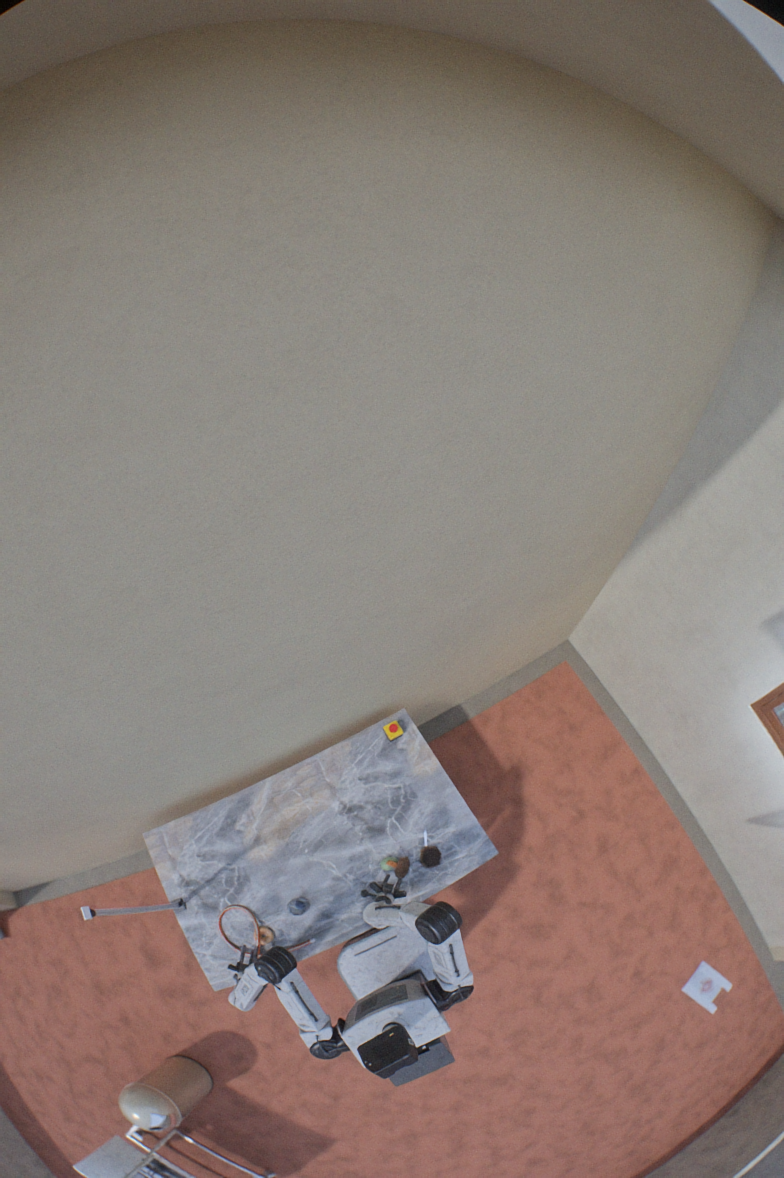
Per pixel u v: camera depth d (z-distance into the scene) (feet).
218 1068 4.593
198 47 0.475
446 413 2.802
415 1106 4.282
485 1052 5.032
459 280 1.999
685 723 7.288
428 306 2.071
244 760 5.816
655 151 1.400
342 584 3.763
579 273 2.224
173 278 1.362
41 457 1.612
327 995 5.853
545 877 7.150
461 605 5.348
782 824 5.102
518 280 2.131
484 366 2.606
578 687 9.477
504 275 2.068
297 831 5.625
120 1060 4.206
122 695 3.326
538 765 8.491
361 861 5.406
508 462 3.570
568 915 6.649
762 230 2.183
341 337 2.013
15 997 4.397
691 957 5.613
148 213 1.066
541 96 1.045
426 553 4.049
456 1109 4.182
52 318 1.180
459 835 5.611
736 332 3.548
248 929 4.757
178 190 1.046
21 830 4.182
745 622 5.363
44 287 1.054
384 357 2.234
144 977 5.633
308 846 5.508
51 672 2.657
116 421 1.734
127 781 4.587
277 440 2.343
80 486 1.863
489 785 8.289
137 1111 2.441
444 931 3.100
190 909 4.839
